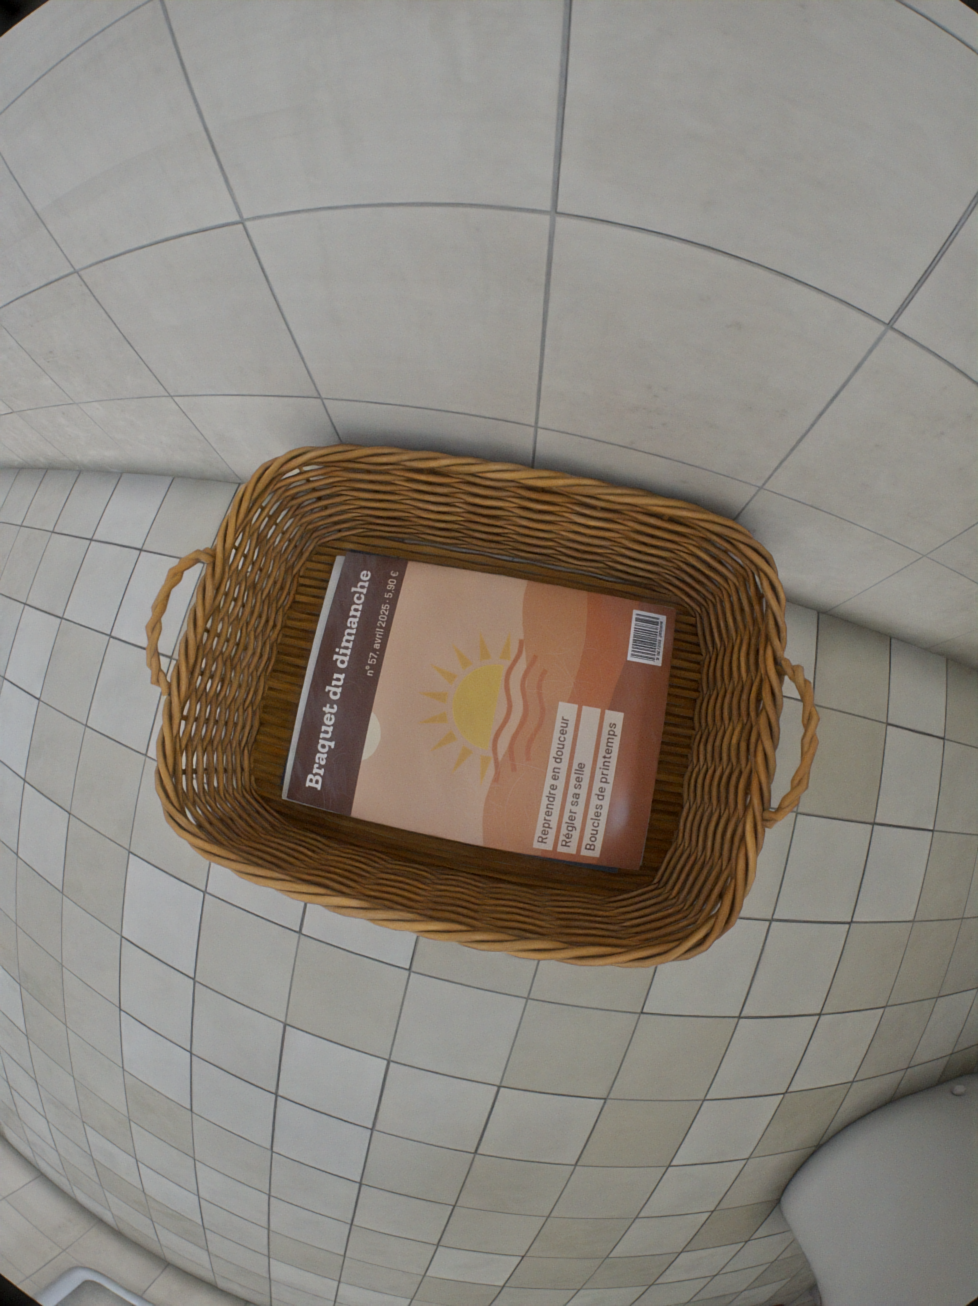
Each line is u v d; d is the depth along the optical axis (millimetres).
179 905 360
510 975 353
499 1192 291
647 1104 318
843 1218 155
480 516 380
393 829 377
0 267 129
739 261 141
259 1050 329
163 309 210
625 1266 244
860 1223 132
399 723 373
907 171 65
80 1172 227
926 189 67
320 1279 223
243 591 343
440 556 426
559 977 352
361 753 368
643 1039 336
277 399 304
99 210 121
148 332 230
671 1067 328
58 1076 286
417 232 163
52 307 187
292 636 412
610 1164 299
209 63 58
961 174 50
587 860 350
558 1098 323
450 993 349
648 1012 343
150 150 95
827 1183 220
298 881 269
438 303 205
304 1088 320
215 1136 294
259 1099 313
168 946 350
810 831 376
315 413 317
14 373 255
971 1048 291
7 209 86
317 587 420
